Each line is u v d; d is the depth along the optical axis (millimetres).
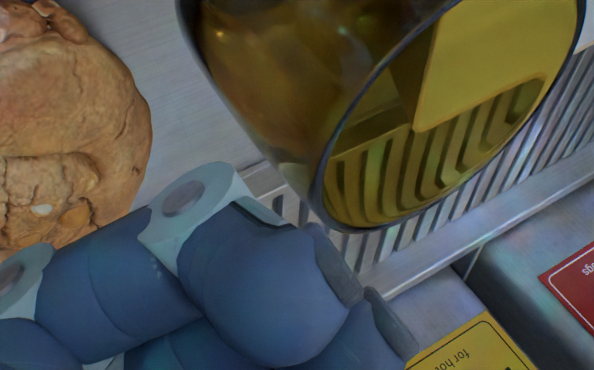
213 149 250
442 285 416
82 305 64
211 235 57
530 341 438
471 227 415
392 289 386
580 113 407
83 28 164
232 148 257
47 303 66
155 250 61
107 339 66
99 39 185
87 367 70
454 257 405
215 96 230
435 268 399
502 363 386
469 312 406
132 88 180
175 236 59
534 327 428
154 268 62
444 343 392
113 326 65
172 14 193
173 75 211
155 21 192
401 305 406
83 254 66
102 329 65
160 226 62
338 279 51
